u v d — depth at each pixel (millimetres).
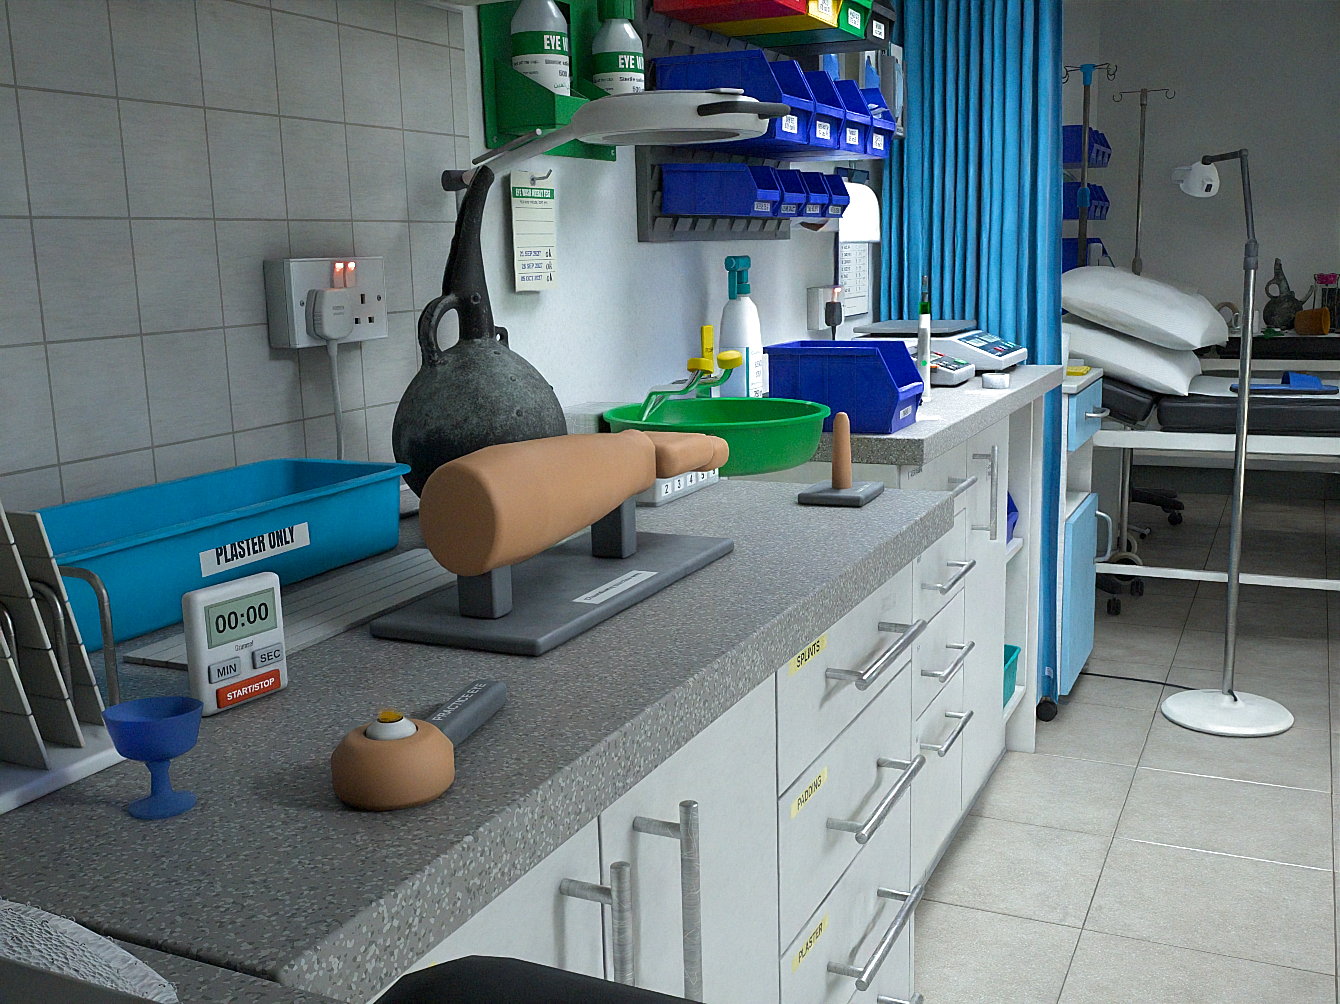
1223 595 4414
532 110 1633
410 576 1092
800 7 1993
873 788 1353
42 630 682
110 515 1096
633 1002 116
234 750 728
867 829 1195
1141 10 5905
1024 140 2897
